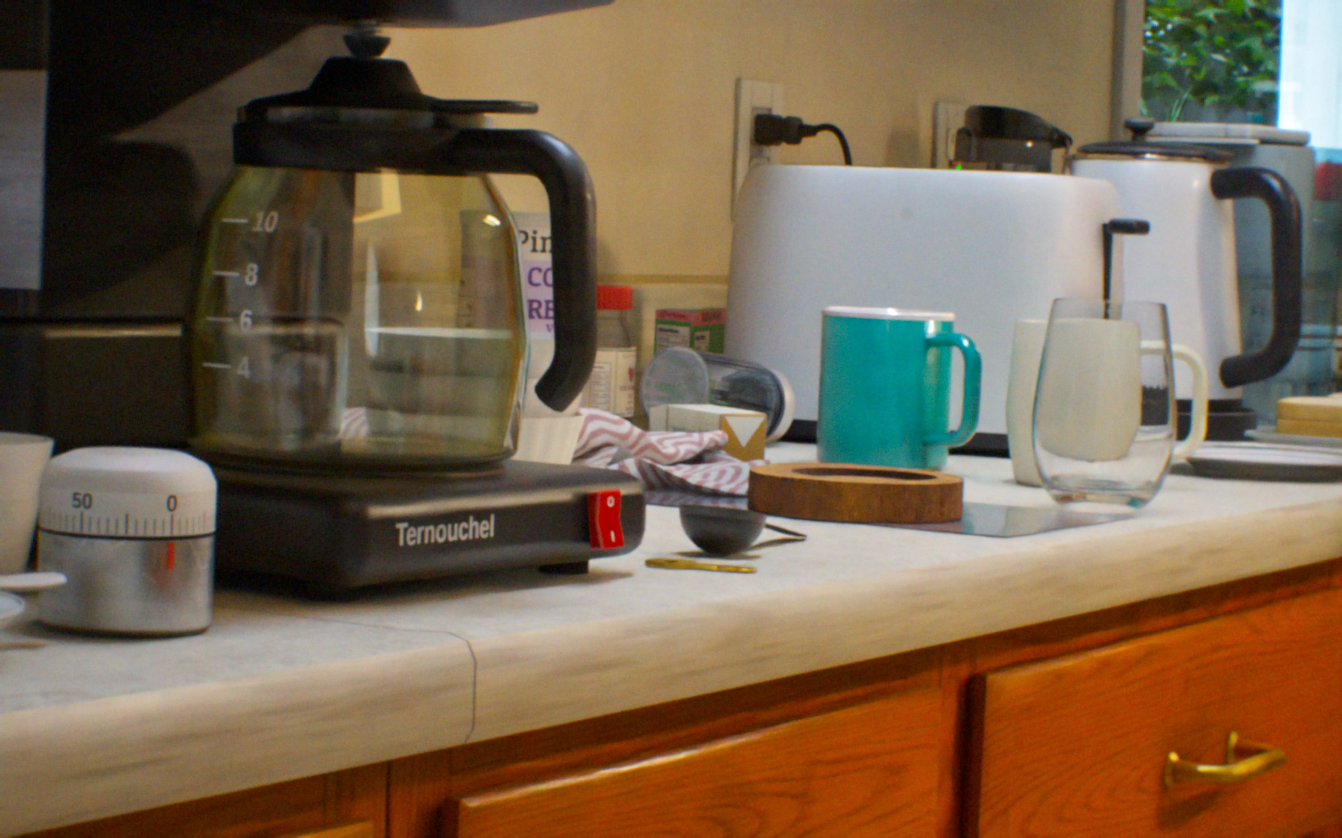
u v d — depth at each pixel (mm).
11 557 1198
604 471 1358
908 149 2843
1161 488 1956
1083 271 2166
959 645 1571
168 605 1106
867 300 2192
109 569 1098
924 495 1648
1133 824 1731
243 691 1032
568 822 1233
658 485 1775
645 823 1283
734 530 1446
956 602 1483
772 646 1333
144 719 988
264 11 1290
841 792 1429
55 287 1302
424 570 1245
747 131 2583
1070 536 1616
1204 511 1792
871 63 2771
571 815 1237
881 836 1466
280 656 1070
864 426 1999
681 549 1482
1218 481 2032
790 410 2179
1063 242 2151
